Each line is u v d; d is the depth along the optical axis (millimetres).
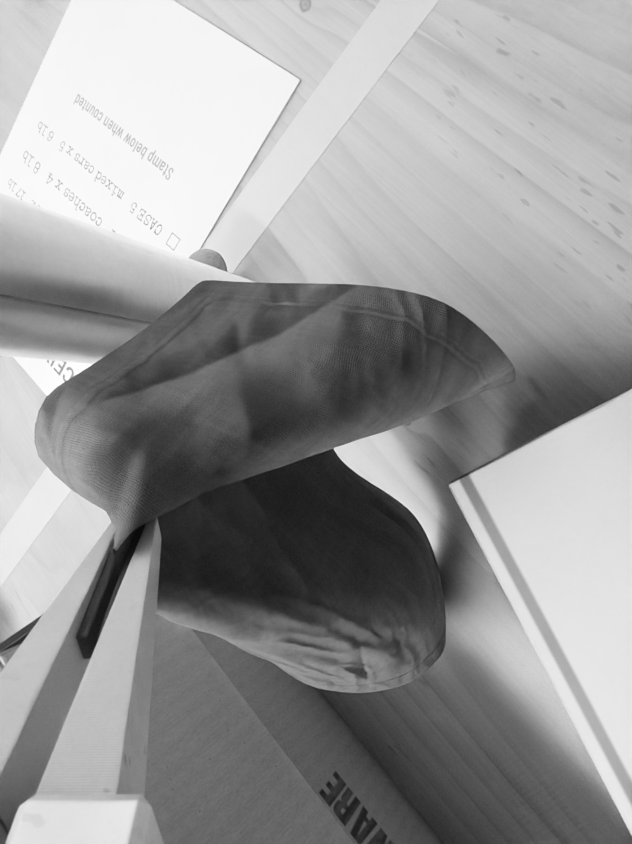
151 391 133
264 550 172
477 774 317
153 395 132
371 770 333
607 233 283
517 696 307
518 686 307
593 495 188
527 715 305
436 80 317
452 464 319
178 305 165
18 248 135
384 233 333
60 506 455
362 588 206
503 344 306
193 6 387
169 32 394
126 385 134
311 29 349
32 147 457
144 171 407
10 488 480
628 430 183
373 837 298
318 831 257
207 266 213
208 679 283
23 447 472
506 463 200
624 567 185
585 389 289
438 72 316
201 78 384
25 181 461
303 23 351
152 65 401
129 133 412
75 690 102
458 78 312
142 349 147
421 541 285
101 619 110
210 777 251
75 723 84
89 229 162
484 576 313
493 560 203
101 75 423
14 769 81
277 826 250
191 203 390
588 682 190
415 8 321
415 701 332
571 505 191
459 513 318
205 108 383
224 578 152
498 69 303
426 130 320
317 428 135
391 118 329
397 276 330
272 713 320
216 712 273
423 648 263
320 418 135
